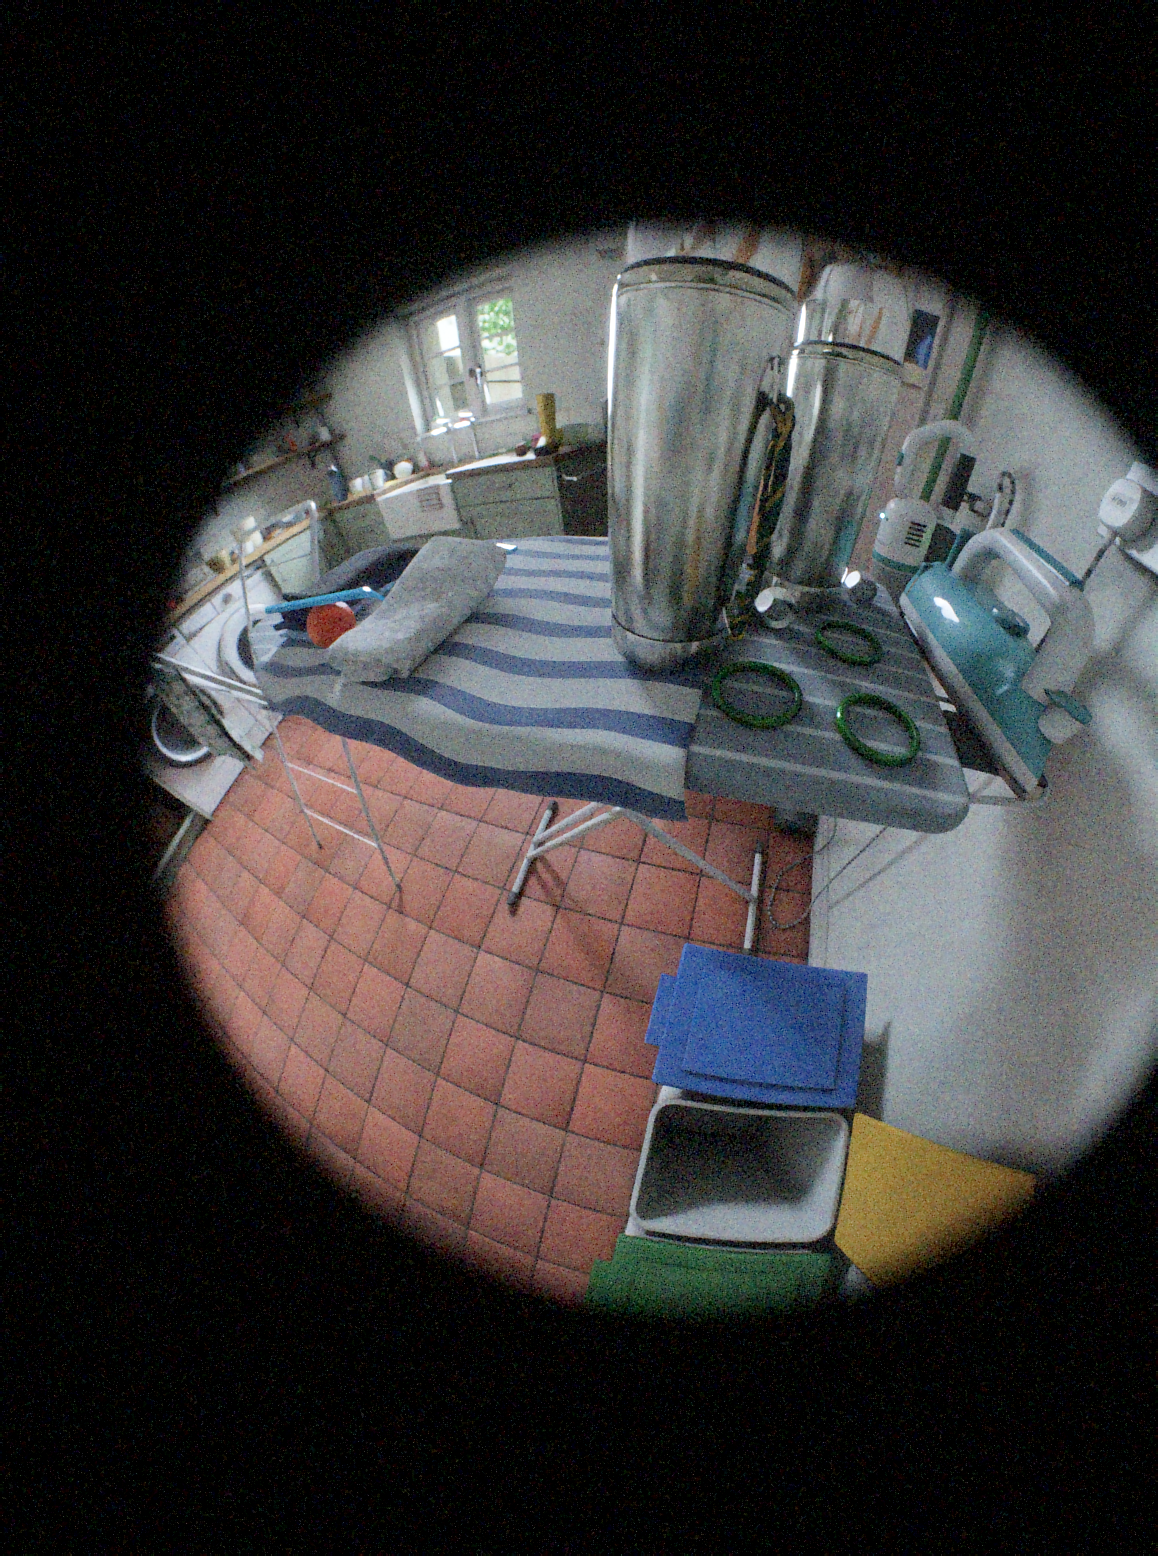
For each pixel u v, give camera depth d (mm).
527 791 230
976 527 421
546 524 1369
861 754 219
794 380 179
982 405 342
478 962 851
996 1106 214
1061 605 166
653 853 1095
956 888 423
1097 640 226
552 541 430
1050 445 233
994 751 238
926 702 261
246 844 920
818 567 288
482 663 262
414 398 1163
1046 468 252
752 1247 259
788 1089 393
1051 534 271
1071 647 164
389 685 246
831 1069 405
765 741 224
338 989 714
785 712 230
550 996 823
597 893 1008
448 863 1018
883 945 581
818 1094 386
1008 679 222
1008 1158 164
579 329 941
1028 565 197
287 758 1214
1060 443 216
